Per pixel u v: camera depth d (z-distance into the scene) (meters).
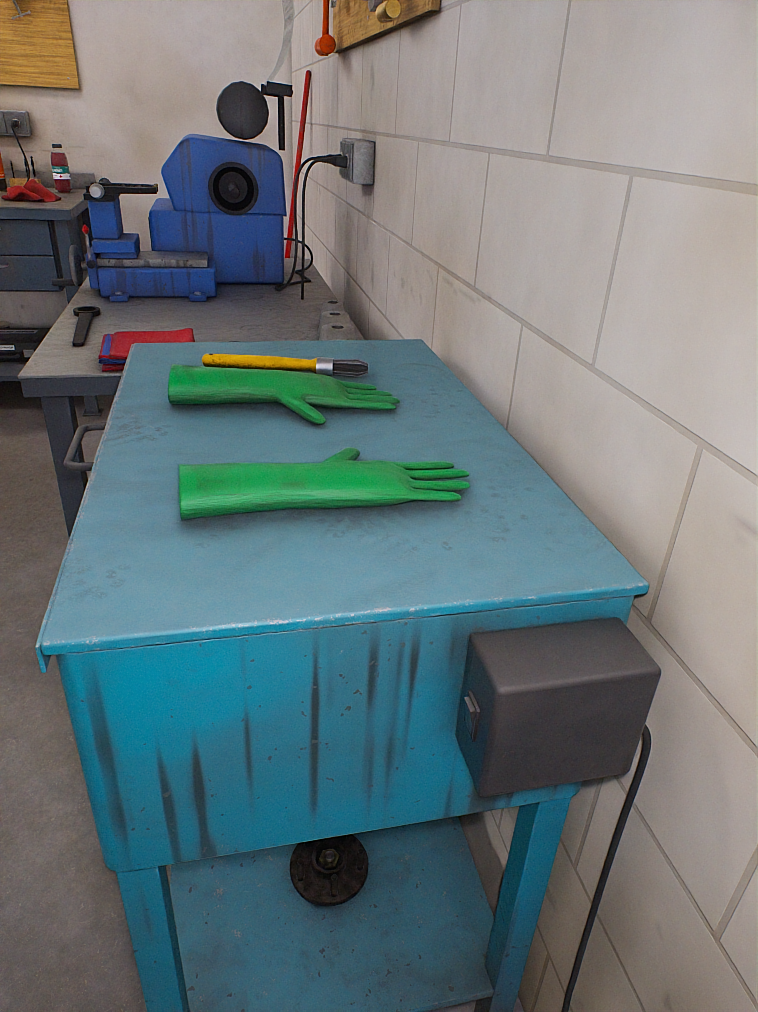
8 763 1.482
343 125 2.125
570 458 0.844
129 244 1.785
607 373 0.751
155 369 1.069
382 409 0.953
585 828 0.867
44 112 3.179
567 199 0.812
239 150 1.873
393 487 0.709
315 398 0.940
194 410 0.932
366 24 1.664
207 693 0.579
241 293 1.945
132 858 0.658
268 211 1.962
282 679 0.590
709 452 0.600
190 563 0.619
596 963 0.861
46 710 1.616
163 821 0.643
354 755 0.656
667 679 0.679
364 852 1.082
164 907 0.720
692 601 0.635
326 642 0.581
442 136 1.232
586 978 0.890
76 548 0.631
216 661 0.565
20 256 2.775
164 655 0.551
